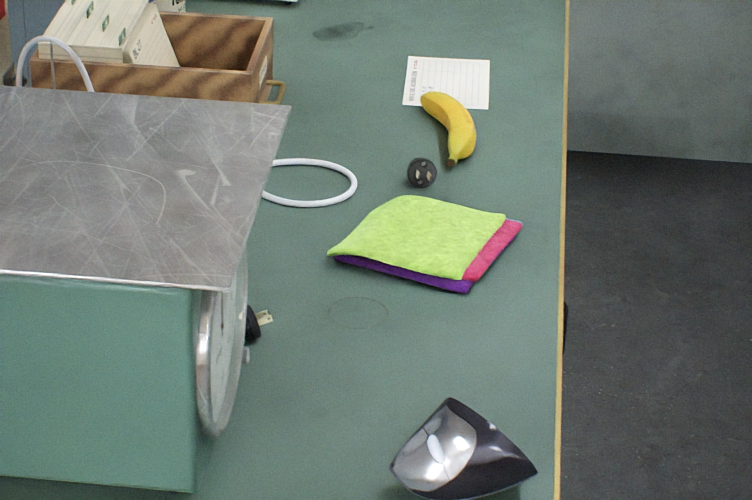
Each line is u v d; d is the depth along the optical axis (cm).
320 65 226.2
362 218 191.0
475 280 177.6
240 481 150.1
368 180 198.7
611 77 396.7
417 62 227.5
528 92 220.3
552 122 212.9
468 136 202.8
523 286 179.2
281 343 169.0
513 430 157.4
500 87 221.5
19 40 402.0
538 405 160.8
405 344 169.3
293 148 205.4
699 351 333.4
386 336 170.5
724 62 391.8
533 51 231.6
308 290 177.6
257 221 189.9
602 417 314.0
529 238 187.9
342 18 240.1
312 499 148.1
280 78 222.5
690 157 403.9
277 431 156.5
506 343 169.8
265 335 170.2
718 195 388.7
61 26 208.2
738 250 367.5
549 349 169.0
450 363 166.6
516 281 180.0
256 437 155.6
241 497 148.2
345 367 165.6
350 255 182.5
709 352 333.2
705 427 311.9
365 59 228.2
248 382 163.1
